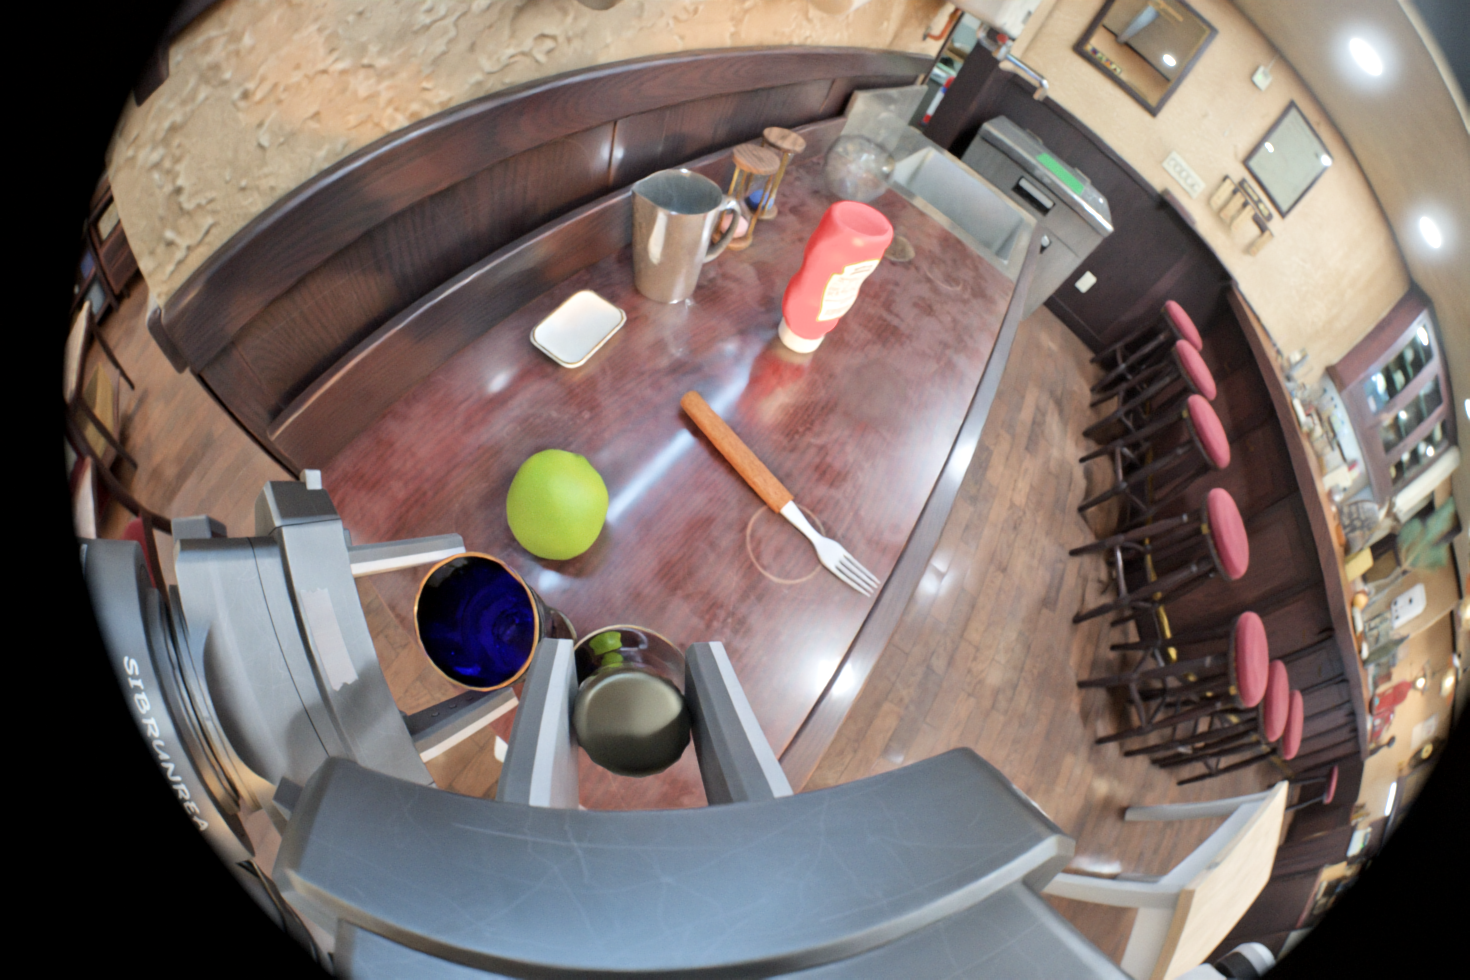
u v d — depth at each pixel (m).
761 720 0.269
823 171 0.691
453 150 0.213
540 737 0.054
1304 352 1.252
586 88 0.273
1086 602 1.502
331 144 0.135
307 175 0.131
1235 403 1.503
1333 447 0.967
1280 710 0.664
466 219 0.275
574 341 0.368
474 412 0.306
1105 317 2.406
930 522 0.405
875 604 0.346
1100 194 1.984
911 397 0.481
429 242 0.254
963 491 1.573
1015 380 2.050
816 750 0.266
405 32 0.130
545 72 0.247
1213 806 0.656
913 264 0.627
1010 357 2.136
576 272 0.410
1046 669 1.285
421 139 0.184
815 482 0.387
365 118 0.147
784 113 0.576
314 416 0.198
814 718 0.280
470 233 0.287
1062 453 1.908
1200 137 1.454
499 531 0.272
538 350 0.356
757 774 0.057
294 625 0.056
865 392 0.461
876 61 0.638
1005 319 0.646
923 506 0.413
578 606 0.269
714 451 0.369
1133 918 0.634
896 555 0.376
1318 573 0.765
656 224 0.353
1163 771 1.139
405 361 0.268
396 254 0.231
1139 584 1.558
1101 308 2.391
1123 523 1.835
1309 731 0.939
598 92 0.287
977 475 1.638
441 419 0.291
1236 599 1.098
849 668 0.309
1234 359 1.635
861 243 0.337
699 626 0.292
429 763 0.585
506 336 0.350
